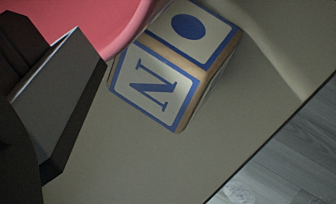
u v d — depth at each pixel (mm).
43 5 138
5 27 62
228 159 252
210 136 249
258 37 206
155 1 93
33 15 134
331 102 1106
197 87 188
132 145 280
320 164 1217
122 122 273
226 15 207
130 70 198
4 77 54
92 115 281
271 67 211
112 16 129
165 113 202
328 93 1097
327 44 194
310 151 1209
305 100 213
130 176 296
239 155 248
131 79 200
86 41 72
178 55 186
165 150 270
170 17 196
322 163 1212
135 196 305
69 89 56
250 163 1320
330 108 1116
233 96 229
